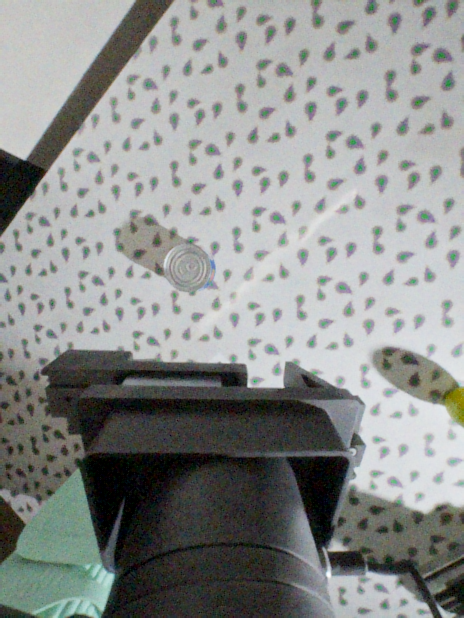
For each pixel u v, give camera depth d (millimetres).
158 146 416
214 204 412
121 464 89
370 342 398
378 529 433
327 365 413
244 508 56
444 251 366
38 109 440
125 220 440
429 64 342
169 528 53
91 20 400
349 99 363
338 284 396
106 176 436
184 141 408
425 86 346
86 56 432
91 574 281
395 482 418
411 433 405
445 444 398
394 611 446
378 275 385
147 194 428
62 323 486
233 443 69
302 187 387
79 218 454
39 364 507
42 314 491
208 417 78
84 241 458
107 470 78
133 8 428
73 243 462
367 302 392
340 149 372
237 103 388
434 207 362
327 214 386
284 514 59
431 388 391
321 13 355
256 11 368
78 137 436
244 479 62
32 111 436
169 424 75
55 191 455
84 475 66
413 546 426
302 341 415
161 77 402
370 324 395
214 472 63
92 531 319
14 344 511
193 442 69
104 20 412
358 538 441
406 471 413
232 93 387
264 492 61
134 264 447
